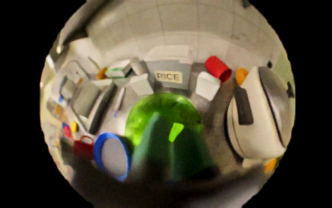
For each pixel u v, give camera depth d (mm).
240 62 255
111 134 216
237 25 115
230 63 290
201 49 291
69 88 436
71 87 469
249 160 82
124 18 186
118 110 279
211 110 231
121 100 298
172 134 209
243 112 90
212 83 191
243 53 207
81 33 141
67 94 429
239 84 242
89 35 212
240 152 111
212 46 258
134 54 387
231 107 172
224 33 181
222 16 118
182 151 63
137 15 182
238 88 113
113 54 390
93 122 237
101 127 254
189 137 66
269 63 116
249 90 98
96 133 241
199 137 61
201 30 212
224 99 241
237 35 155
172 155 71
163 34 268
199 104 248
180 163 55
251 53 177
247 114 86
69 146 395
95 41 274
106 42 301
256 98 75
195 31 225
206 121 216
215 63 241
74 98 499
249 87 99
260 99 66
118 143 212
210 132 197
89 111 298
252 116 81
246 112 88
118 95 328
